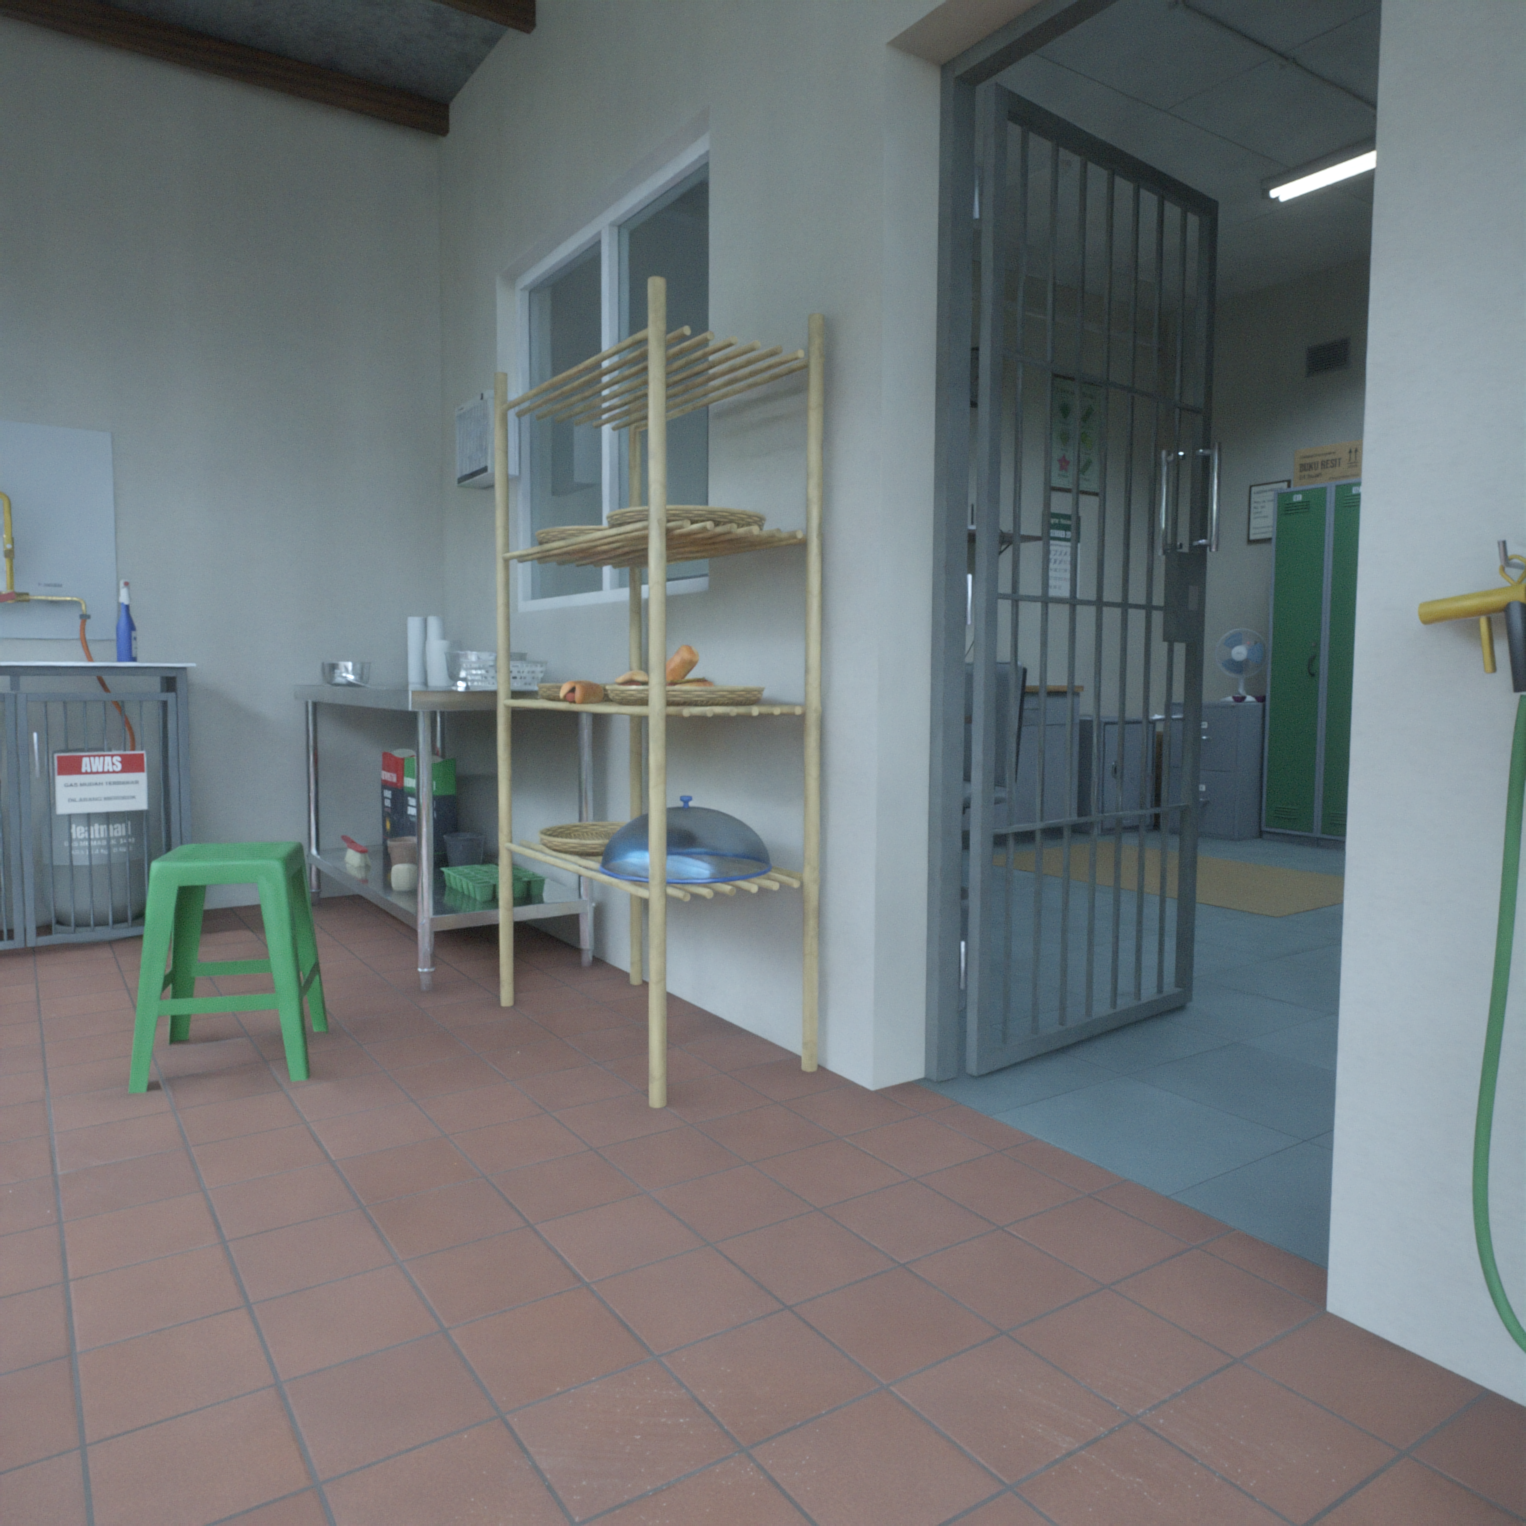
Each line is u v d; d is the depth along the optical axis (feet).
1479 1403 4.305
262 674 13.326
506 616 9.162
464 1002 9.480
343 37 12.253
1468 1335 4.451
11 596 11.620
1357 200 16.680
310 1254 5.361
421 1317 4.842
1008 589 20.110
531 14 11.434
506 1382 4.401
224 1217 5.720
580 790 10.538
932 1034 7.687
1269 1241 5.534
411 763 12.482
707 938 9.248
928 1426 4.156
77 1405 4.249
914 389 7.353
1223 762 19.229
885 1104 7.275
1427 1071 4.546
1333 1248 4.899
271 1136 6.721
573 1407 4.253
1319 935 12.118
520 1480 3.867
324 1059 8.064
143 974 7.431
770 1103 7.282
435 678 12.614
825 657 7.788
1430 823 4.504
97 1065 7.917
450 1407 4.249
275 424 13.239
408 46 12.423
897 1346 4.651
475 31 12.125
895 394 7.267
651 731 7.041
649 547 6.970
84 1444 4.035
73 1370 4.462
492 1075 7.762
